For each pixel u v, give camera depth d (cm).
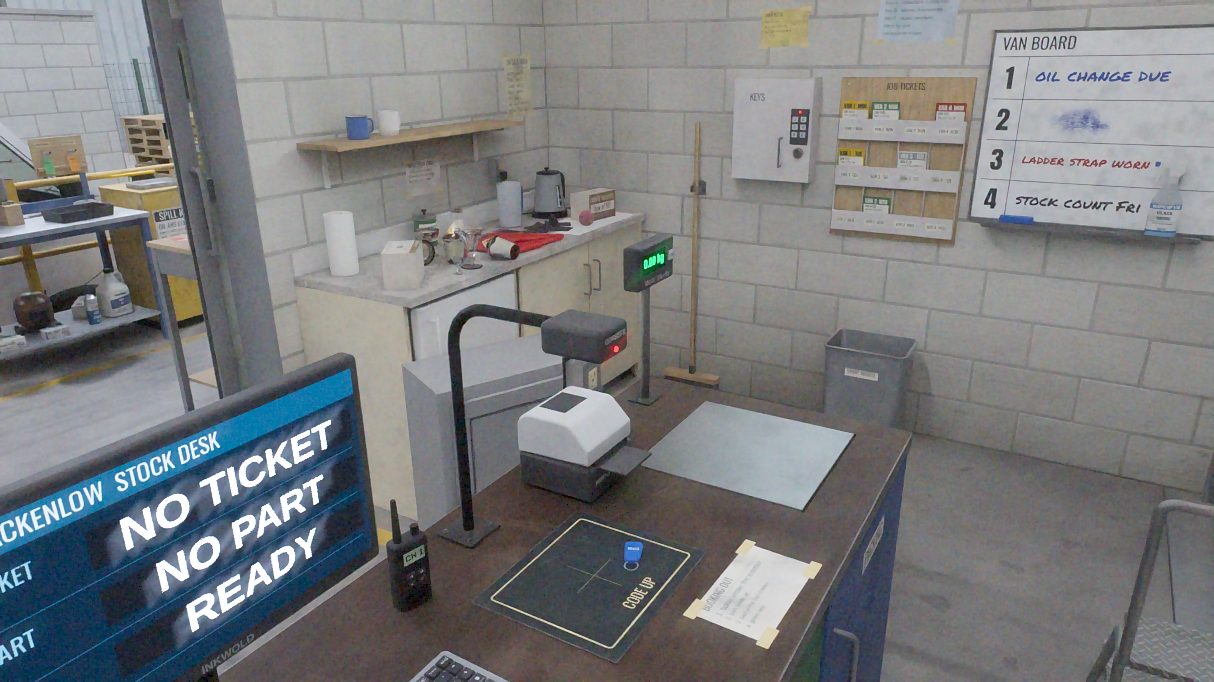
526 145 414.5
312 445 98.5
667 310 422.8
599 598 124.4
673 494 153.2
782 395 402.6
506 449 261.9
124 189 498.5
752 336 401.6
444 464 251.8
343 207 320.0
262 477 93.0
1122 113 296.3
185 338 509.4
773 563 132.4
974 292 341.9
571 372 172.3
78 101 774.0
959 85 320.7
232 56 270.4
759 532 141.0
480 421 253.4
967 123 322.2
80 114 777.2
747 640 115.6
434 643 115.9
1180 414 316.5
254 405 90.6
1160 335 312.0
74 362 472.8
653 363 437.1
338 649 115.1
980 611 256.7
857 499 150.8
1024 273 330.0
